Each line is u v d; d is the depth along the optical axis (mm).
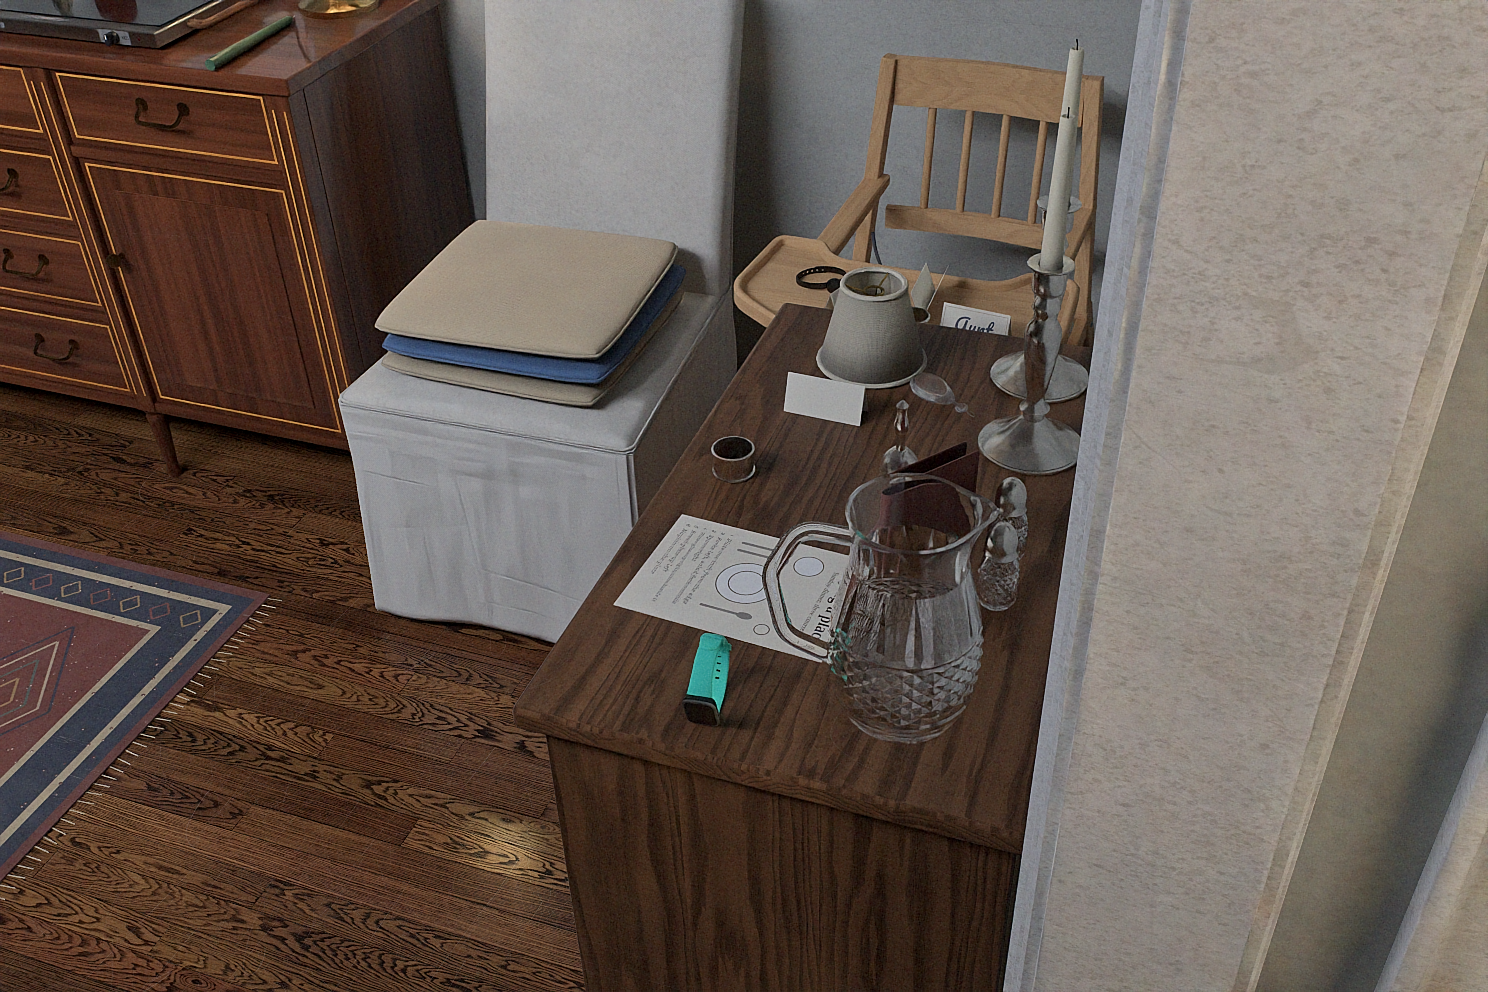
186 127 2390
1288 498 725
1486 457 717
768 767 1162
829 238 2150
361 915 2043
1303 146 622
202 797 2232
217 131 2372
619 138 2460
